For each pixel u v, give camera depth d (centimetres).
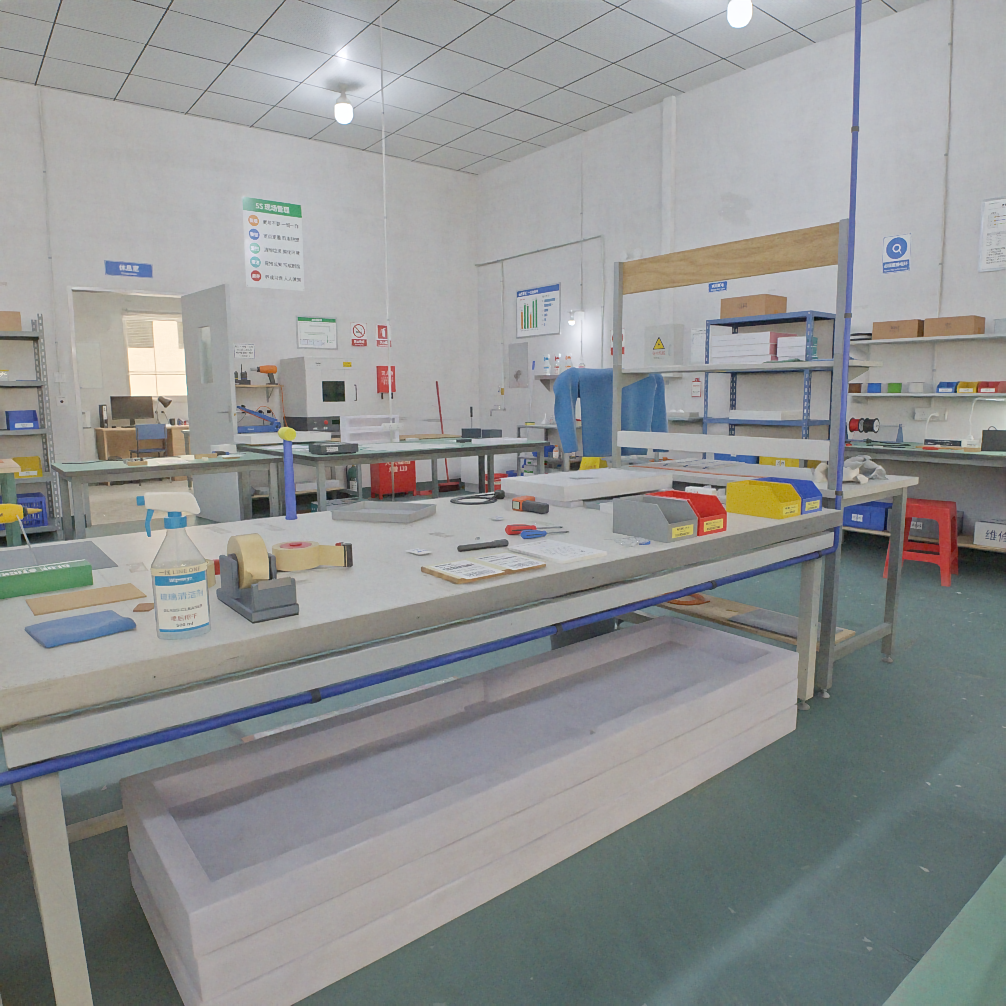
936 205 465.7
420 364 825.3
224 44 511.3
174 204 643.8
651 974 137.0
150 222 633.2
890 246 491.6
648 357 654.2
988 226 442.7
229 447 432.3
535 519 231.3
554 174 742.2
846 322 237.7
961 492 472.7
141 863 151.5
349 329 765.8
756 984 133.8
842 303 241.0
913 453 424.7
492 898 159.4
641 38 512.2
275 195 700.2
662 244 637.3
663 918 152.3
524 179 778.9
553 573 161.5
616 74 572.5
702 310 619.0
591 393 356.2
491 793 156.1
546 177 751.9
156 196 633.6
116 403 962.1
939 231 466.1
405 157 773.9
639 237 664.2
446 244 828.8
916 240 478.1
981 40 432.9
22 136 565.0
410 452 449.0
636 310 676.1
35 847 105.7
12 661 107.9
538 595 159.1
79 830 157.4
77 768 215.5
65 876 108.8
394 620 136.5
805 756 220.9
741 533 206.4
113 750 109.3
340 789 169.3
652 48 527.4
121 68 542.4
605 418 363.4
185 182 647.3
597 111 649.9
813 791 200.9
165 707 113.1
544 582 159.8
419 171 796.2
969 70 440.4
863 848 174.4
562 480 274.7
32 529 560.1
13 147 562.1
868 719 245.1
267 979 126.1
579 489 258.8
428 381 834.6
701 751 205.6
